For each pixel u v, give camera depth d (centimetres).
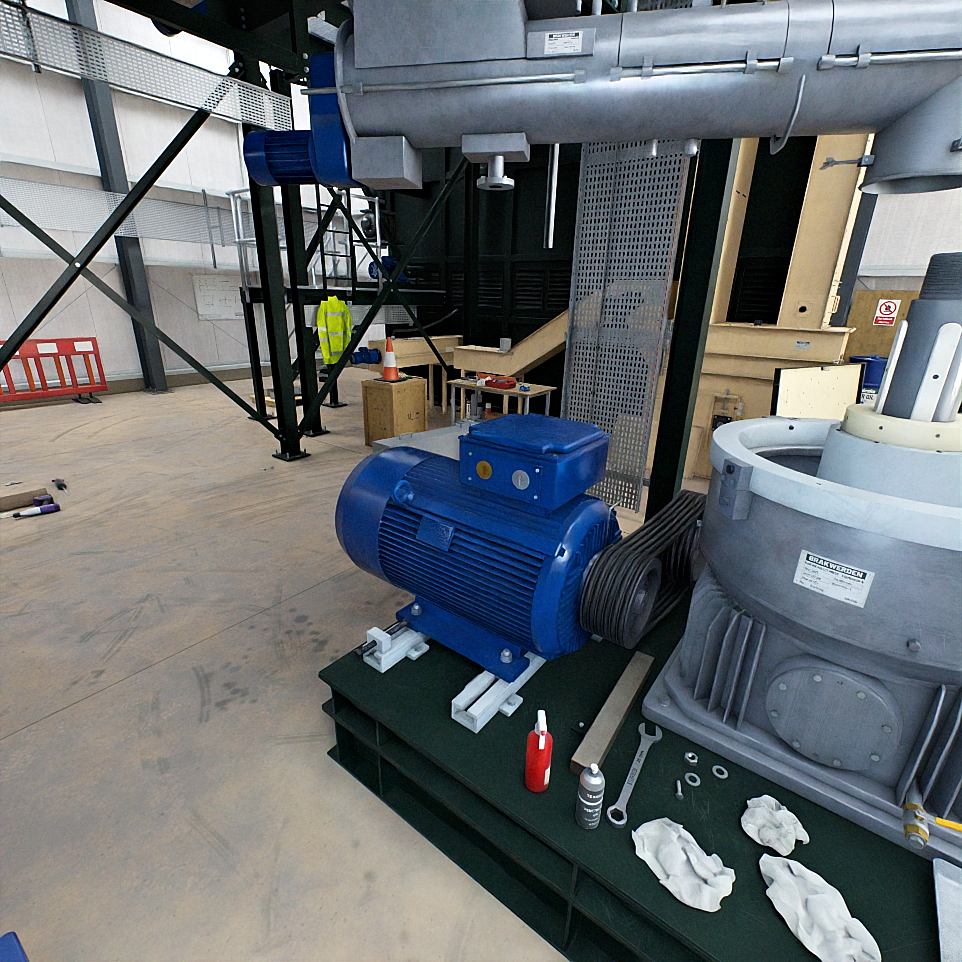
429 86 175.6
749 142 473.9
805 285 453.6
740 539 151.2
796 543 134.5
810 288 452.0
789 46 154.2
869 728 136.1
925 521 112.7
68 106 766.8
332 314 633.4
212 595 312.6
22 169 743.2
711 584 173.0
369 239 720.5
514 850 148.1
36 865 165.2
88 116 787.4
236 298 1029.0
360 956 144.7
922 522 113.0
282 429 558.5
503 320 760.9
